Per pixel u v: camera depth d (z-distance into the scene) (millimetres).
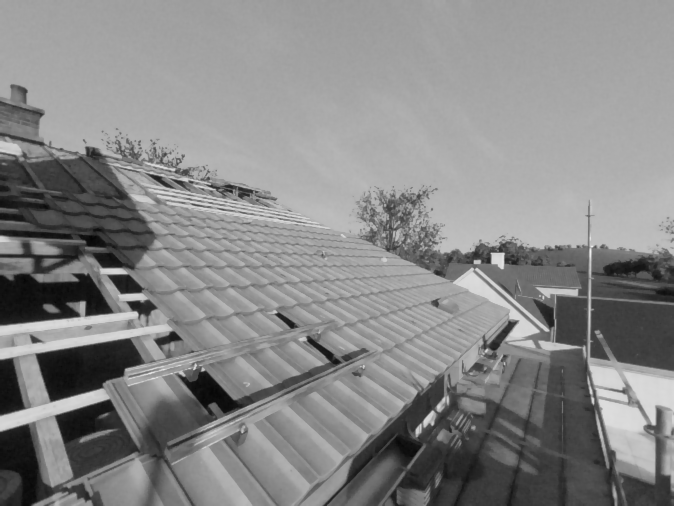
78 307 3398
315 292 2857
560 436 2939
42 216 2416
